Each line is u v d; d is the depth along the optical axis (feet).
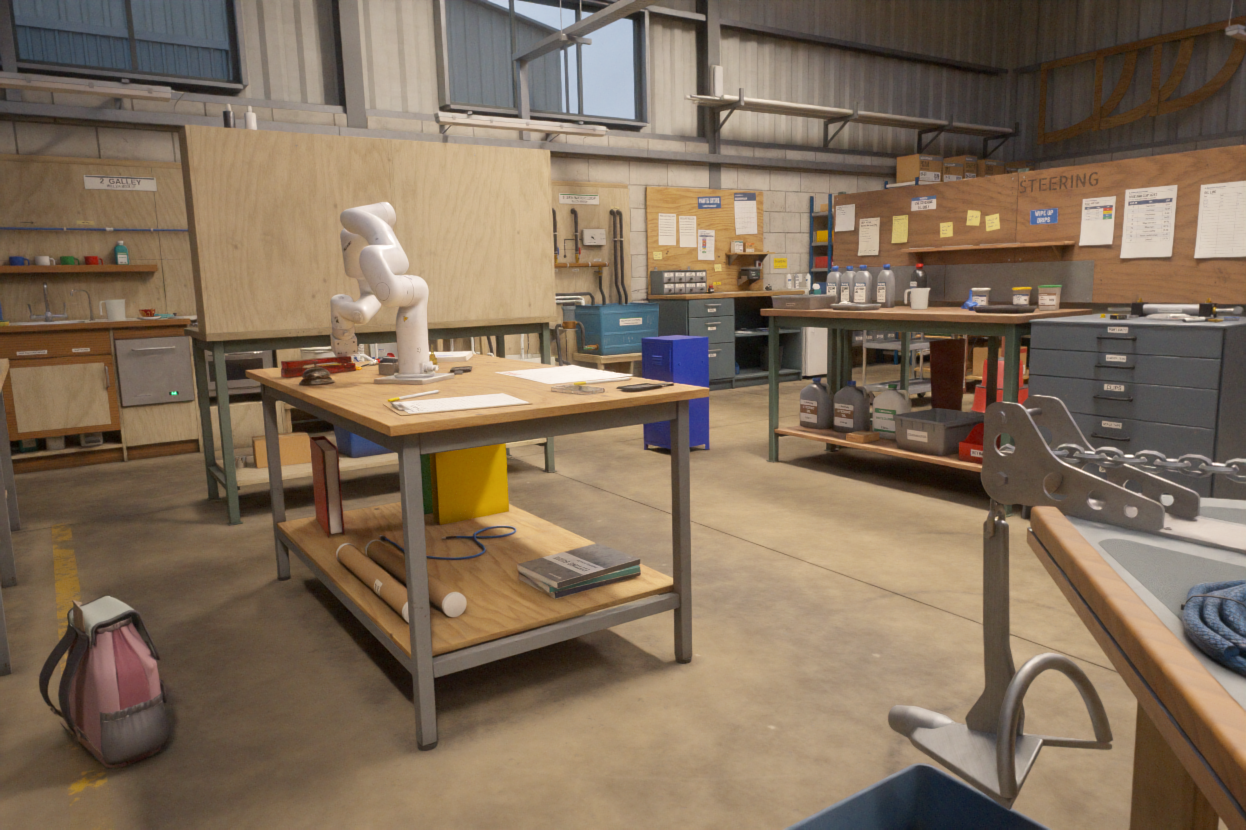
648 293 27.778
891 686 7.679
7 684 8.192
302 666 8.382
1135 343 11.052
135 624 7.044
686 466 7.962
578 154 25.882
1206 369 10.416
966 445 13.463
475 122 22.105
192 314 20.432
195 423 19.134
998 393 21.165
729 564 10.986
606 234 26.482
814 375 30.675
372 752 6.820
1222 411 10.413
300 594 10.322
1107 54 33.655
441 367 10.292
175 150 20.058
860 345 33.703
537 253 15.660
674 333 26.855
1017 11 37.178
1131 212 12.655
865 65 32.959
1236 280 11.660
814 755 6.618
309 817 6.019
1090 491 3.492
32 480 16.913
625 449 18.432
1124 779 6.234
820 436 15.852
